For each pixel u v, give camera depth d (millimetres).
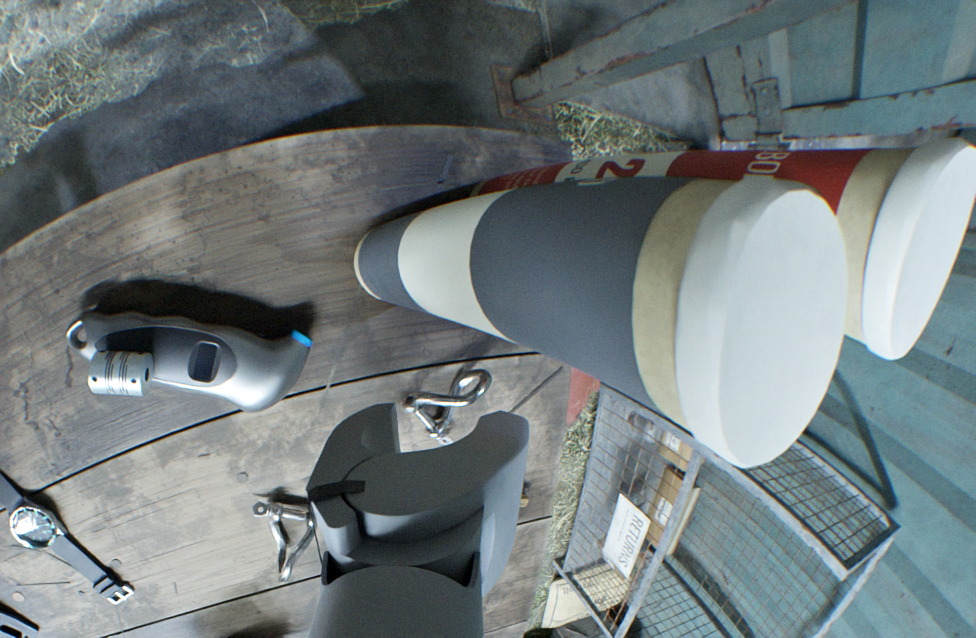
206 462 273
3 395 194
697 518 1394
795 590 909
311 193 158
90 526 285
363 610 121
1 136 295
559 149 134
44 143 362
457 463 146
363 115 501
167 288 183
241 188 148
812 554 815
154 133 446
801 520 507
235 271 185
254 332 203
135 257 163
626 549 1185
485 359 252
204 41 281
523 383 268
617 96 373
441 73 404
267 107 457
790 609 959
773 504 570
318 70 392
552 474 336
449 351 244
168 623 379
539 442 309
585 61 224
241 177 143
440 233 95
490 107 475
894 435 370
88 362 200
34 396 203
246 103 439
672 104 338
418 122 520
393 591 122
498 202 69
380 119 511
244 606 383
